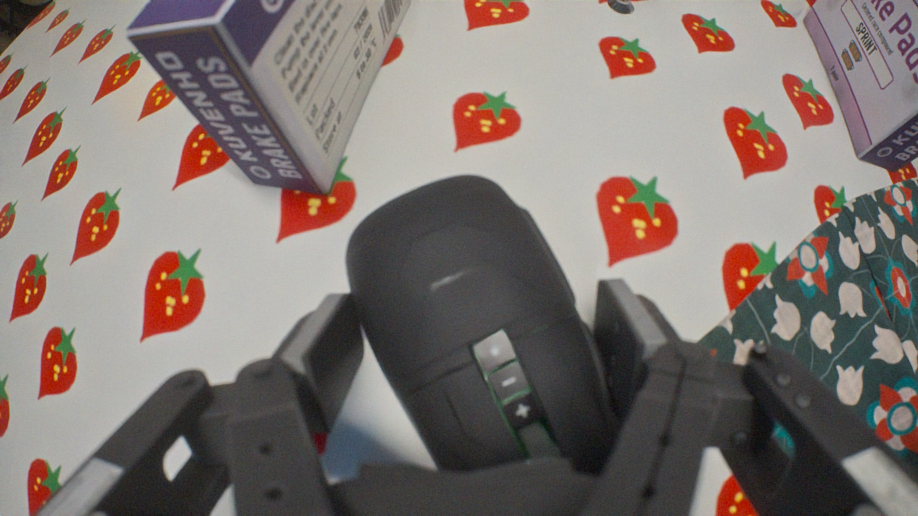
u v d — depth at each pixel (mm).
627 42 168
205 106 101
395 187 148
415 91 162
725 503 108
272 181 145
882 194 138
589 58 165
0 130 189
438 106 159
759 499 57
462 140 153
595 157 149
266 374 77
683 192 143
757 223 138
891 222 133
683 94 158
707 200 142
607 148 150
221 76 87
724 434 68
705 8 179
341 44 127
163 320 137
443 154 152
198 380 76
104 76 189
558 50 167
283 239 144
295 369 87
